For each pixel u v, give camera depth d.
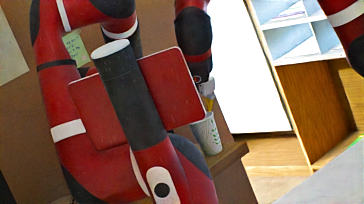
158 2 2.624
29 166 2.281
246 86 4.253
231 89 4.338
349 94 4.351
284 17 3.945
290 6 4.183
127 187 1.787
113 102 1.681
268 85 4.144
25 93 2.287
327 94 4.342
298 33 4.210
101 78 1.676
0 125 2.229
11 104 2.256
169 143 1.716
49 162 2.324
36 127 2.303
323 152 4.292
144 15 2.583
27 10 2.307
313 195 2.145
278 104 4.157
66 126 1.832
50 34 1.854
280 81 4.106
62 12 1.862
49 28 1.854
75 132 1.830
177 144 1.782
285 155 4.493
